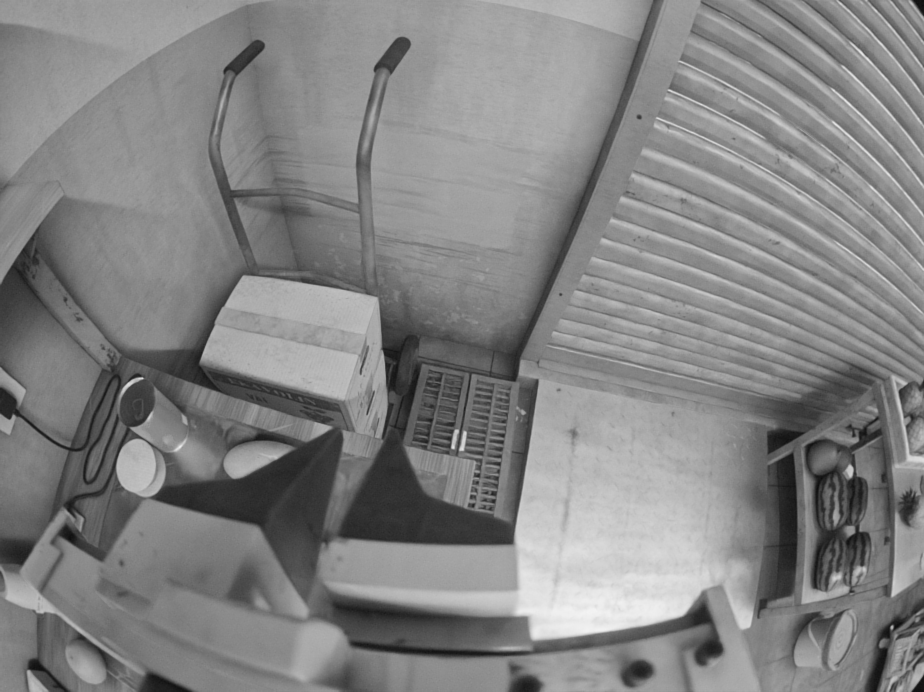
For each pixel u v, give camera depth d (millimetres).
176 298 773
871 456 1526
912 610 799
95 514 424
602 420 1441
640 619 1118
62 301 401
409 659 53
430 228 1170
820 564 936
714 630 55
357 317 877
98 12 249
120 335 602
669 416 1465
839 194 628
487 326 1525
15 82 169
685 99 634
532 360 1519
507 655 62
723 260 950
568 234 1074
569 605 1144
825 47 362
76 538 73
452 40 684
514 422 1416
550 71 706
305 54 735
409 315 1561
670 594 1158
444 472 553
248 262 891
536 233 1108
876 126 420
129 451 465
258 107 857
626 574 1194
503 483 1299
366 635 63
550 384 1486
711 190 784
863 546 856
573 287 1151
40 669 197
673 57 543
